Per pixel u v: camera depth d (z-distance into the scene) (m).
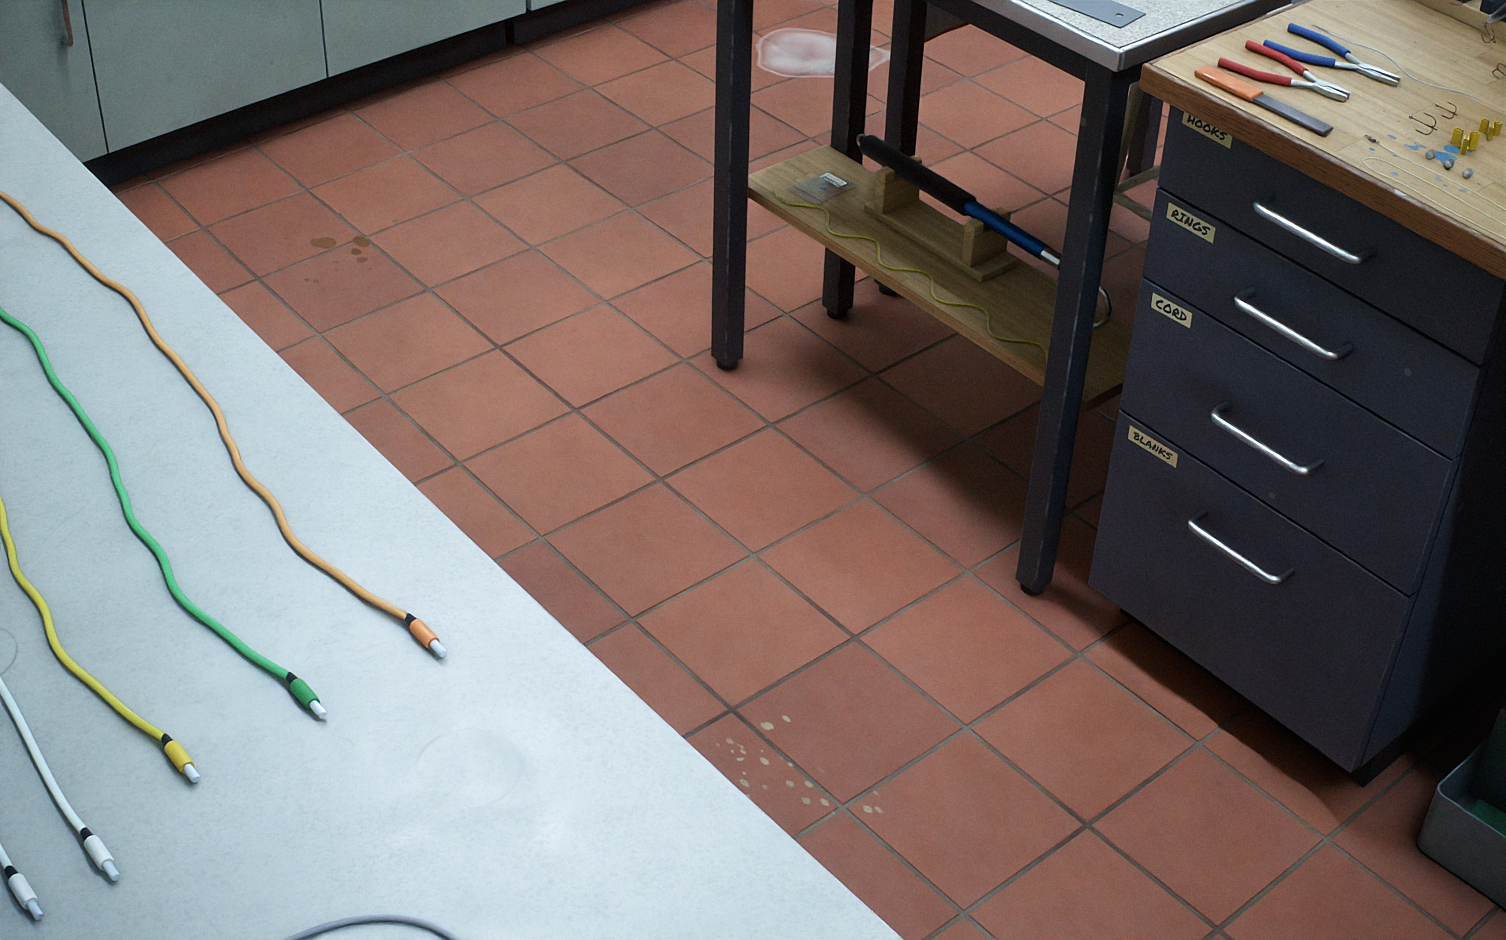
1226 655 2.214
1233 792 2.206
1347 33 2.009
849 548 2.534
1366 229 1.818
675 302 2.982
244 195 3.208
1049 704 2.315
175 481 1.350
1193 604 2.227
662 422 2.738
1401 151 1.802
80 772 1.127
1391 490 1.919
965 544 2.548
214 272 3.017
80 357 1.467
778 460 2.678
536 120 3.438
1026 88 3.598
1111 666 2.370
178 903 1.052
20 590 1.252
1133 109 2.855
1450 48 1.995
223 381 1.447
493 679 1.206
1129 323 2.977
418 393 2.776
